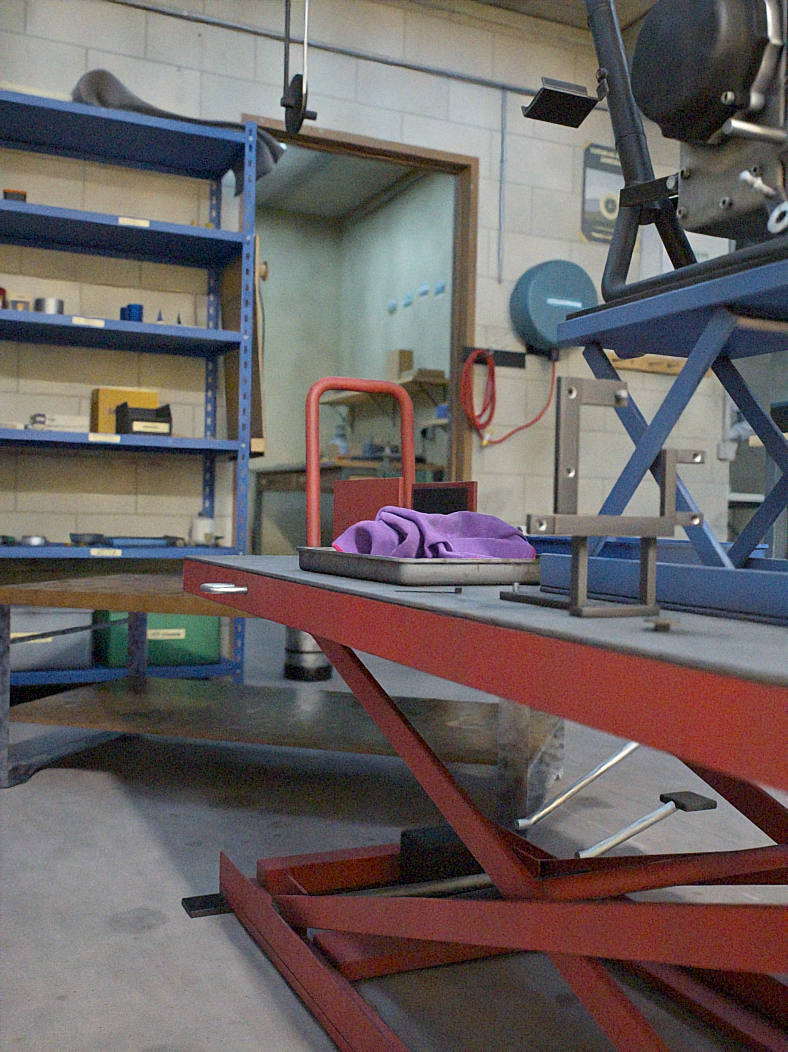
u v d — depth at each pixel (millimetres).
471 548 1258
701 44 856
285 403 7177
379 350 6688
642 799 2318
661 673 611
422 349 6116
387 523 1234
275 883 1642
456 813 1073
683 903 707
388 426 6538
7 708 2264
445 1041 1232
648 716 622
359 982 1381
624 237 1066
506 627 776
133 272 3631
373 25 3993
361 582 1145
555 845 1978
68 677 3135
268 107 3824
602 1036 1253
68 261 3539
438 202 5962
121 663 3245
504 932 913
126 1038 1221
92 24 3557
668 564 888
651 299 922
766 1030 1217
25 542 3164
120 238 3433
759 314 883
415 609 914
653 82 910
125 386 3627
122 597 2185
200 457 3742
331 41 3922
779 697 528
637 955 746
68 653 3177
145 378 3655
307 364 7239
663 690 610
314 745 2070
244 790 2312
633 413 977
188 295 3713
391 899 1129
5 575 3473
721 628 748
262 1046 1210
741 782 1202
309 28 3885
